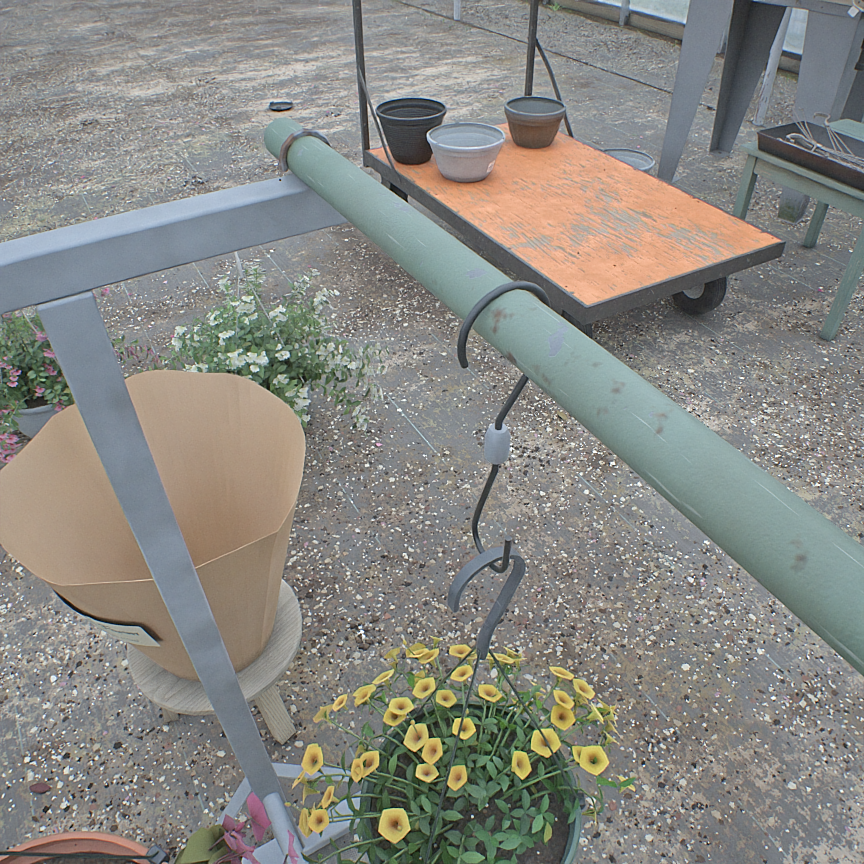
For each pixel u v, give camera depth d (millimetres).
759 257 2327
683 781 1376
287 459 1209
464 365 364
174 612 726
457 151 2586
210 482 1339
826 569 223
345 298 2776
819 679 1532
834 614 219
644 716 1481
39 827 1310
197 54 5854
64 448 1177
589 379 301
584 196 2629
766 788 1360
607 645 1612
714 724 1464
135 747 1435
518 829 747
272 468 1259
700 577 1750
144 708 1500
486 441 416
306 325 2004
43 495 1137
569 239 2360
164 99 4866
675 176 3697
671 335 2567
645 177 2771
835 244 3124
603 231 2406
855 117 3411
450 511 1928
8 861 555
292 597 1417
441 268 380
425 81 5095
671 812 1331
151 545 658
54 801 1348
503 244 2334
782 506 240
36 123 4547
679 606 1688
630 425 283
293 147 521
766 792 1354
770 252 2343
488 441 413
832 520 1888
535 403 2273
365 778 770
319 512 1929
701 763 1402
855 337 2557
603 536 1856
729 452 261
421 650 874
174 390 1248
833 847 1272
